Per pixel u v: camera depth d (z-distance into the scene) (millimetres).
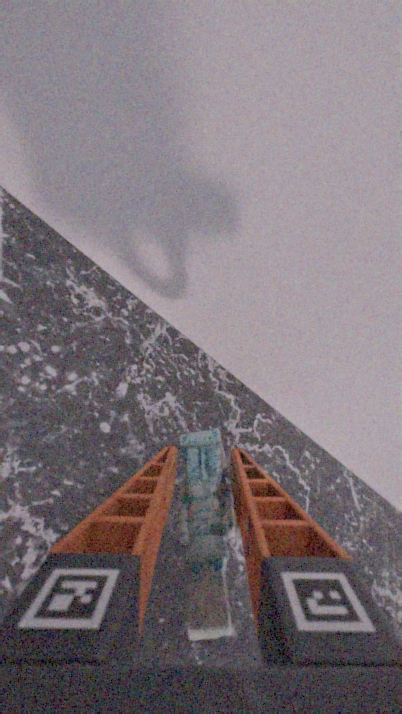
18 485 195
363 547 340
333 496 343
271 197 191
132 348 274
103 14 158
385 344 234
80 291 266
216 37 149
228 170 189
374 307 216
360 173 166
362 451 338
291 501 93
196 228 223
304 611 54
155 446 253
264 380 314
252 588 78
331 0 129
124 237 252
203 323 289
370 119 150
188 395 288
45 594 56
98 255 276
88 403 236
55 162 227
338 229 189
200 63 158
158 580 218
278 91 155
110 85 180
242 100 162
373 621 53
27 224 262
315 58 142
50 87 192
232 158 183
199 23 148
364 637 50
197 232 225
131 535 80
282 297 238
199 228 222
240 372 319
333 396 294
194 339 309
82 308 262
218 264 238
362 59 137
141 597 70
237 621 238
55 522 198
